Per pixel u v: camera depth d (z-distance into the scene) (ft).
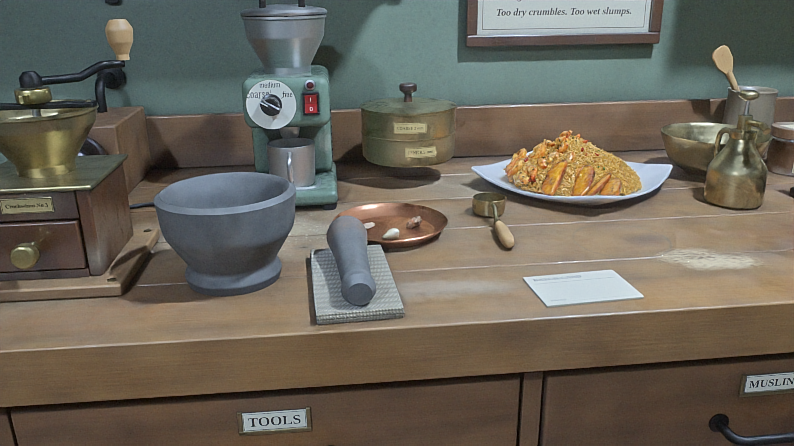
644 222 2.947
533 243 2.725
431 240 2.772
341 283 2.287
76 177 2.318
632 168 3.614
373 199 3.314
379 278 2.323
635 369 2.340
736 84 3.919
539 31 3.927
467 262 2.548
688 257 2.564
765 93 3.827
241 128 3.886
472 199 3.291
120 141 3.324
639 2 3.931
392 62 3.936
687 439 2.465
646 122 4.134
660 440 2.453
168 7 3.707
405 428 2.316
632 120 4.120
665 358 2.214
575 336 2.149
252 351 2.045
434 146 3.384
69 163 2.381
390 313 2.112
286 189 2.340
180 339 2.015
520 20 3.895
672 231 2.836
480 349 2.127
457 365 2.138
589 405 2.366
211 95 3.889
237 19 3.766
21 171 2.322
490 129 4.044
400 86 3.472
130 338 2.023
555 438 2.399
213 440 2.252
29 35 3.677
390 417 2.295
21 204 2.231
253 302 2.246
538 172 3.324
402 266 2.520
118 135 3.296
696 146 3.423
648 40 3.979
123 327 2.089
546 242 2.734
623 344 2.178
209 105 3.906
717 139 3.282
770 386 2.420
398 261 2.566
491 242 2.742
